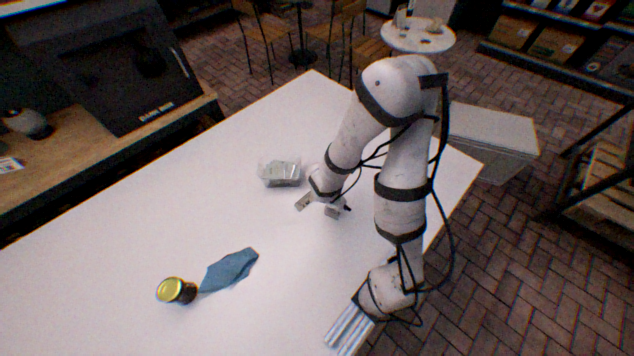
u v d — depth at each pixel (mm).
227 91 2604
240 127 1246
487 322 1364
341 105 1351
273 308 767
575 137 2215
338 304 774
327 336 699
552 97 2558
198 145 1173
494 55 2973
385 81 280
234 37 3312
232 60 2969
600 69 2467
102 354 697
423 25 1936
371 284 523
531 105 2482
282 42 3235
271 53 3067
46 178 913
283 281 813
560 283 1486
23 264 844
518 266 1544
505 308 1405
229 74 2792
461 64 2932
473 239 1647
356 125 348
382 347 1297
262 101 1370
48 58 749
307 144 1178
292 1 2241
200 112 1246
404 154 372
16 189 884
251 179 1056
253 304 773
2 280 813
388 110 293
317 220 944
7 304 771
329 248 879
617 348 1296
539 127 2290
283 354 698
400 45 1750
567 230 1671
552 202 1639
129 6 863
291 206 979
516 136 1645
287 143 1182
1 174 923
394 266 509
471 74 2804
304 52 3046
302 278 819
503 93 2597
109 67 1166
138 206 978
